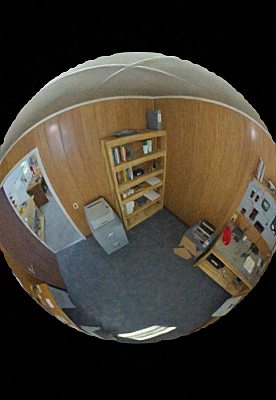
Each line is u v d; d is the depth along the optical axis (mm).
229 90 145
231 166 1032
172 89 718
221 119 798
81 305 1087
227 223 1384
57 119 879
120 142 1323
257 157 598
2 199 540
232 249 999
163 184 2302
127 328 748
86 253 2030
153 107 1549
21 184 2171
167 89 751
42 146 952
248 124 470
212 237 1604
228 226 1278
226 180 1186
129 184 1788
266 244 551
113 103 1188
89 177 1672
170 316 943
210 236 1627
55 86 144
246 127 533
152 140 1936
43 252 1418
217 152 1128
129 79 446
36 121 583
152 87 717
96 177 1748
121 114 1372
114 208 2336
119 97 1147
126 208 2118
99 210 1711
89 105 1025
